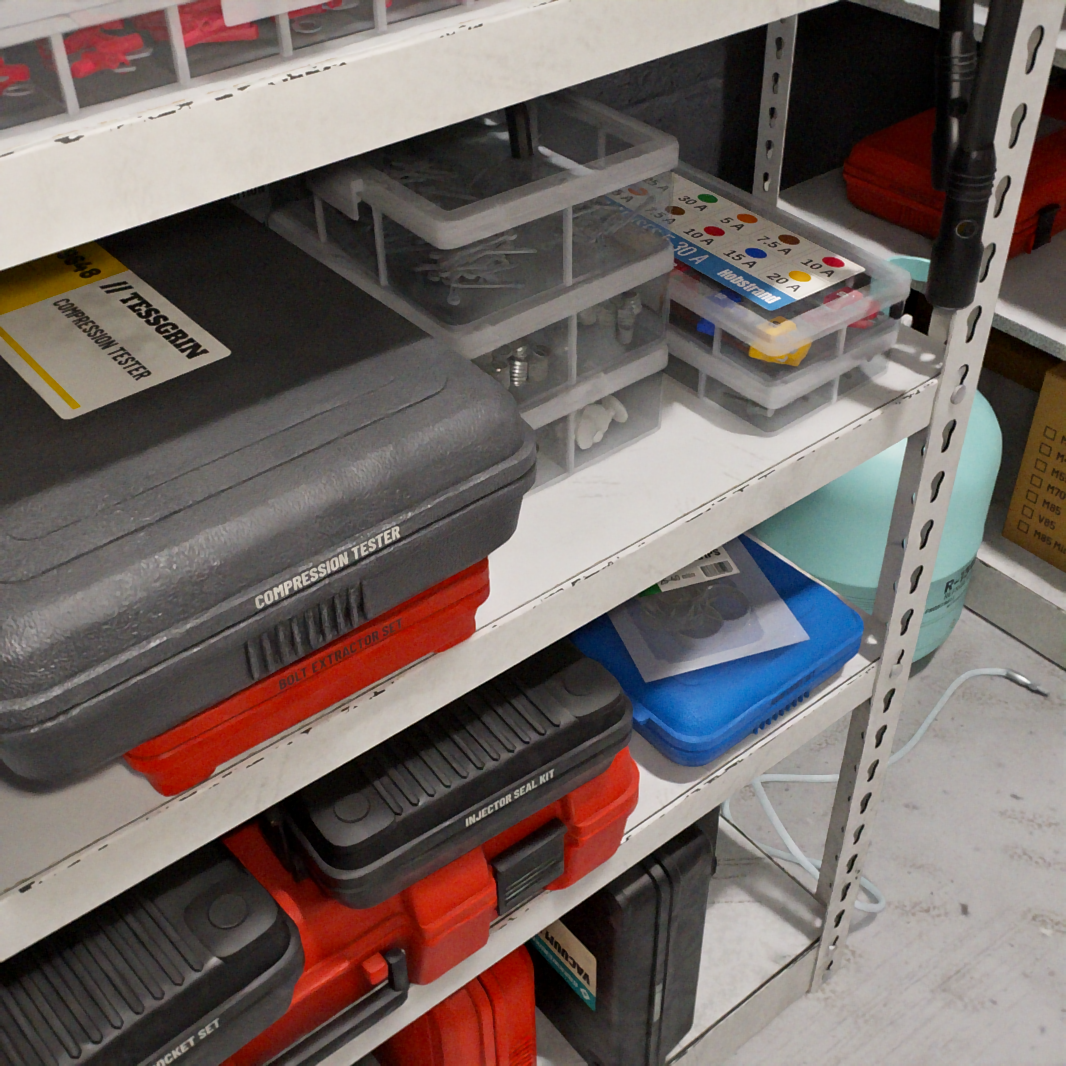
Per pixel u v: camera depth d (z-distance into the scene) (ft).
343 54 1.317
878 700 2.979
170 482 1.463
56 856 1.628
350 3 1.333
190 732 1.616
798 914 3.677
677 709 2.569
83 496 1.442
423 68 1.365
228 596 1.429
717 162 5.089
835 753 4.442
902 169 4.635
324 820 1.940
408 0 1.445
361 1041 2.286
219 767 1.734
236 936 1.744
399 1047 3.025
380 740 1.891
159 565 1.375
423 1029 2.788
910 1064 3.582
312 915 2.061
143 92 1.248
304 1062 2.145
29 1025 1.644
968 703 4.607
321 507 1.470
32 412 1.572
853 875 3.473
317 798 1.973
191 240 1.912
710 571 2.751
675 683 2.606
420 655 1.850
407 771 2.012
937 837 4.166
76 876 1.635
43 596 1.326
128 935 1.750
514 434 1.620
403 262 2.811
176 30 1.273
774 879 3.768
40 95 1.248
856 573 4.245
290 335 1.699
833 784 4.339
